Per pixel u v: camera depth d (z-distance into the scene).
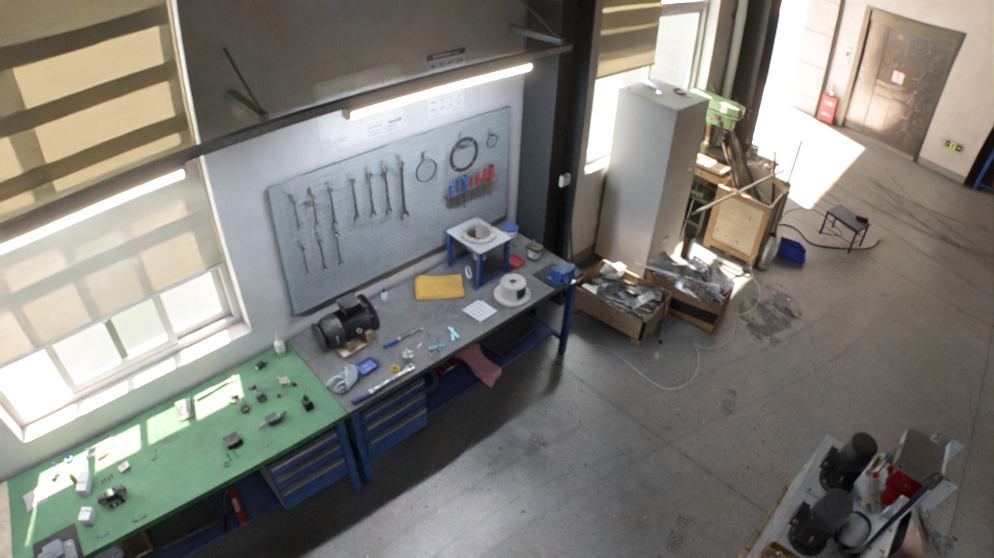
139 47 2.142
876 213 6.815
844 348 4.682
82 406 2.659
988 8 6.714
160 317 2.922
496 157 4.058
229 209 2.824
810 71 9.472
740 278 5.543
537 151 4.105
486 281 4.036
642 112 4.614
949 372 4.337
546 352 4.674
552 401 4.250
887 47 8.272
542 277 4.090
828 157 8.223
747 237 5.592
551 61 3.654
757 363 4.565
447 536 3.311
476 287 3.979
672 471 3.715
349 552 3.171
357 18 2.818
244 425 2.929
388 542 3.252
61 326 2.394
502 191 4.282
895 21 7.868
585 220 5.368
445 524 3.382
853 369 4.455
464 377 4.193
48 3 1.774
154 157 2.440
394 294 3.904
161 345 2.998
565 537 3.317
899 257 5.946
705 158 5.810
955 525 3.097
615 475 3.703
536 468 3.755
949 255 6.023
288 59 2.665
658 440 3.942
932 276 5.631
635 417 4.122
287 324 3.460
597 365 4.561
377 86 3.118
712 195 5.946
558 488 3.623
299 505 3.417
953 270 5.743
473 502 3.525
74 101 2.029
